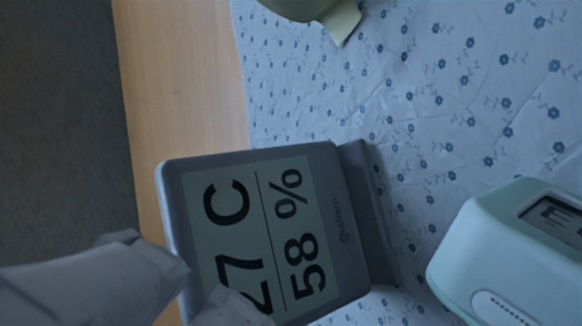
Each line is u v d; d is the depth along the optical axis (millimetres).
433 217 140
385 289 162
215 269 120
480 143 124
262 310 126
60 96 520
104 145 558
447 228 136
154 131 364
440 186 136
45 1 514
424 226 144
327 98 176
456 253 71
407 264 152
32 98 495
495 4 116
